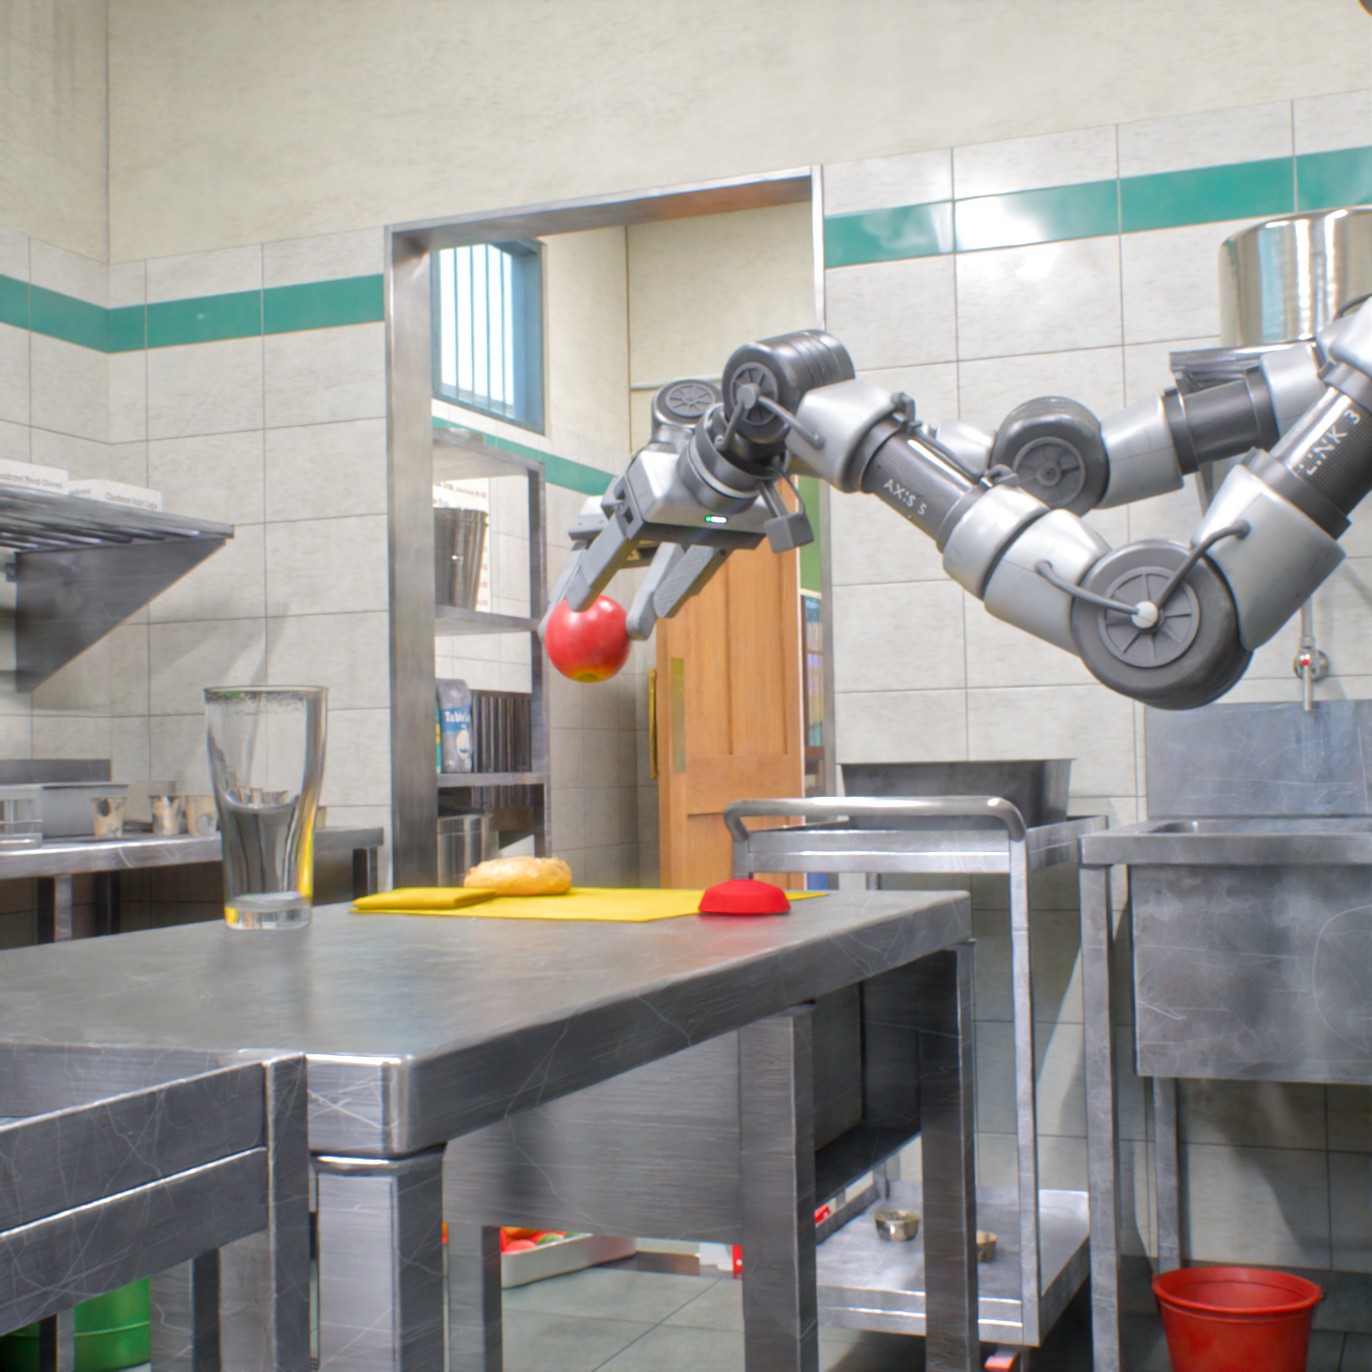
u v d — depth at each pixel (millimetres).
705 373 6845
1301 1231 3257
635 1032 954
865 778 3170
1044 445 1586
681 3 3759
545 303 6356
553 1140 1294
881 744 3556
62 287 4100
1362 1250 3220
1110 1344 2696
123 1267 604
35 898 3958
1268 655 3307
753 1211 1197
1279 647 3301
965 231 3529
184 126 4186
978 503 1210
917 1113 1603
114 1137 604
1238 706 3299
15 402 3953
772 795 6440
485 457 4936
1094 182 3444
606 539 1411
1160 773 3343
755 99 3696
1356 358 1109
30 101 4034
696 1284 3599
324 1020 861
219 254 4135
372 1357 746
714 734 6122
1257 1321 2680
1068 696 3432
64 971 1102
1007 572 1191
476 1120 798
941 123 3558
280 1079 684
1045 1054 3426
